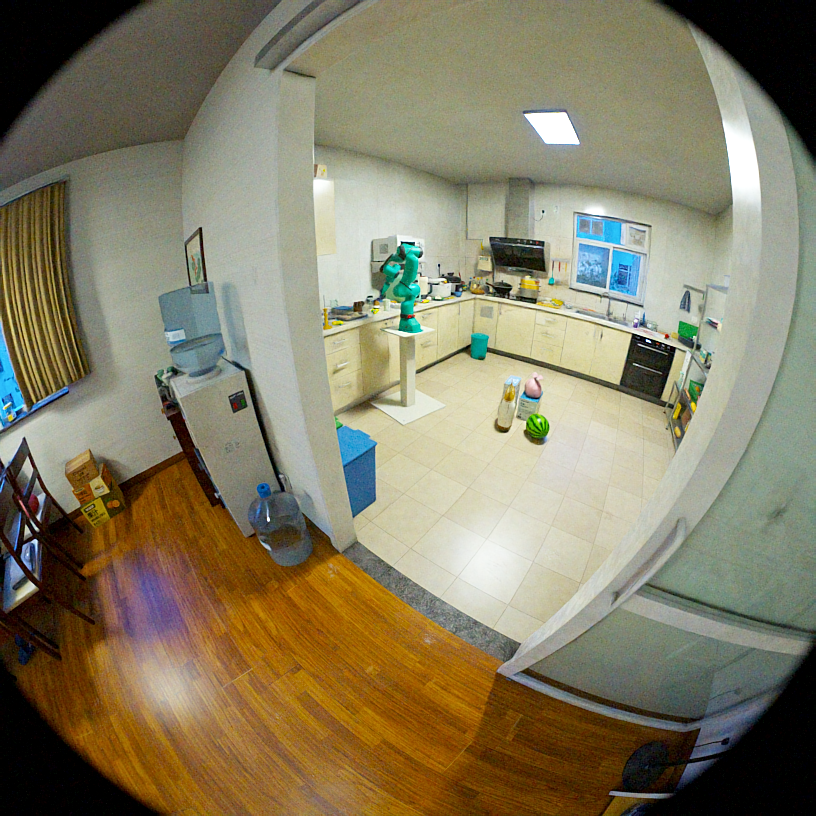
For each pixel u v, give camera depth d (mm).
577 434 2297
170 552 1246
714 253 1743
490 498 1746
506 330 3747
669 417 2298
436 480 1917
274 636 952
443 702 713
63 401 1086
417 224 3339
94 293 1114
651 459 1888
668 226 2079
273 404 1176
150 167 1037
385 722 638
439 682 798
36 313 724
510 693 708
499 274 4008
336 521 1307
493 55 653
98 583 864
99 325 1219
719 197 1099
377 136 1892
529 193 2934
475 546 1436
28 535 558
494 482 1871
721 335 254
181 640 798
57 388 982
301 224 737
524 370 3558
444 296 3456
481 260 3936
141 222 1200
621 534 1336
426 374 3452
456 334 3765
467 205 3753
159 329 1620
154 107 583
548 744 445
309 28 269
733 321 212
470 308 3855
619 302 2990
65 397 1097
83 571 876
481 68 793
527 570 1261
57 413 1052
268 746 462
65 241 776
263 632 959
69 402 1131
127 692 407
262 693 686
